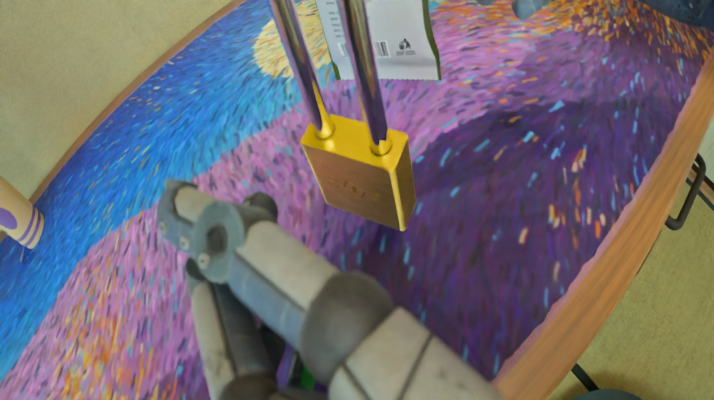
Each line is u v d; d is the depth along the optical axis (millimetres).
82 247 244
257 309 79
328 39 224
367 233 205
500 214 195
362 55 127
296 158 240
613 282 165
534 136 214
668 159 189
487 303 174
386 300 76
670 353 920
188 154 264
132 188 261
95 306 215
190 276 98
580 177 196
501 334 166
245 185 238
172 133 281
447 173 214
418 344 68
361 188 186
